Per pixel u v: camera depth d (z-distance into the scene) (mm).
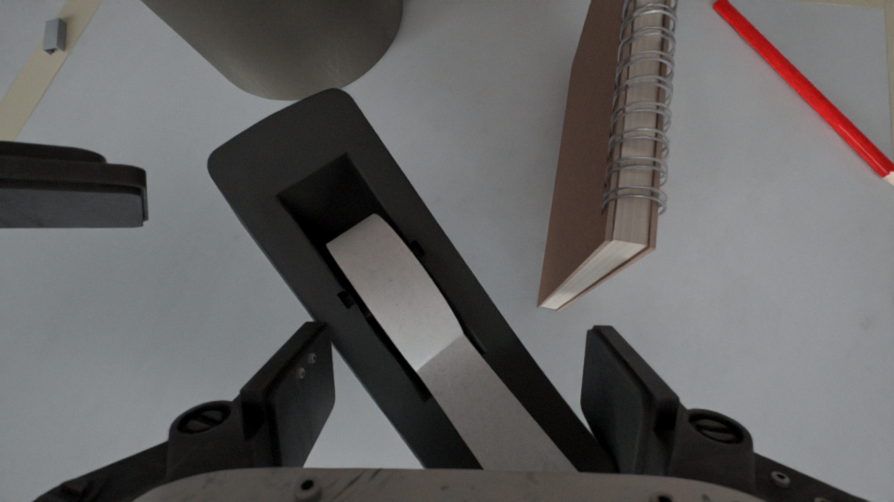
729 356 214
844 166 239
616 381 96
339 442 220
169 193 280
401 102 284
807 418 202
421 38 300
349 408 224
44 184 81
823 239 227
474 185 259
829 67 260
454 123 274
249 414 84
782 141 248
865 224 228
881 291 216
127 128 301
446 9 306
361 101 288
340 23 239
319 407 112
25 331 258
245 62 251
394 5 275
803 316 216
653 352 218
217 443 70
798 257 226
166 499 51
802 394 205
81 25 339
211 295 253
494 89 280
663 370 215
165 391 237
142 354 246
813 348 211
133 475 70
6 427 240
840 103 251
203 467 65
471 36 296
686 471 64
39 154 87
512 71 283
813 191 236
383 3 258
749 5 280
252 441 79
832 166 240
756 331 216
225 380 236
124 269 265
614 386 98
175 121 298
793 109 253
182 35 247
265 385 84
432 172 265
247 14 212
